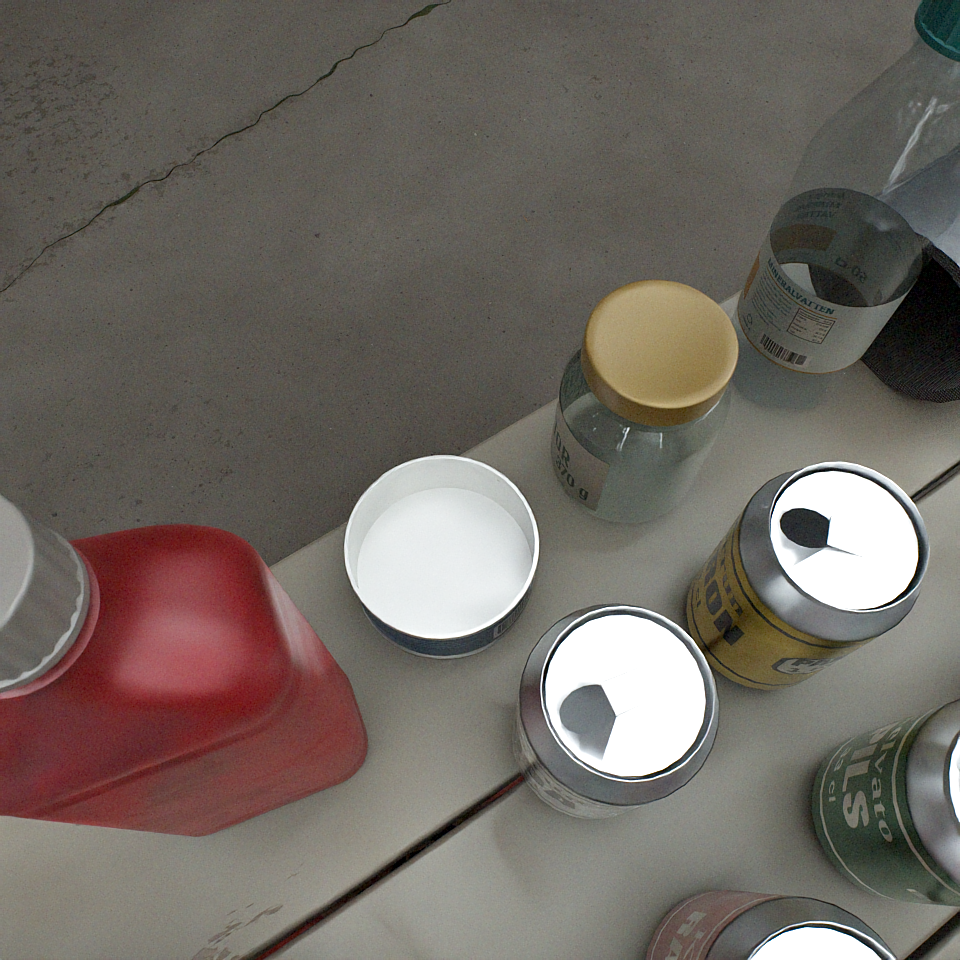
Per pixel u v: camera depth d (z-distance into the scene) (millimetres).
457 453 1239
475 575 393
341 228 1415
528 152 1485
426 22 1628
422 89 1551
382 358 1308
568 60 1583
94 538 195
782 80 1560
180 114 1529
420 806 356
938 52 260
